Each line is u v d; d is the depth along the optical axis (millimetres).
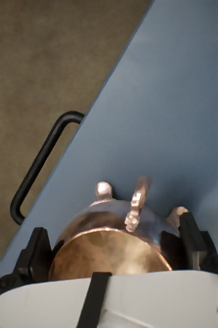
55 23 1147
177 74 223
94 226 182
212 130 226
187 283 126
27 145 1279
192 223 182
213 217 240
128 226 176
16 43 1194
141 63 226
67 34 1147
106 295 124
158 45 221
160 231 186
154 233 182
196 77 221
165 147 236
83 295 126
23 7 1158
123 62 228
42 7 1144
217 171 232
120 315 116
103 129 243
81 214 201
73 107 1204
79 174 255
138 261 245
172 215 238
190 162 235
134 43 224
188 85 223
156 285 126
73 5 1120
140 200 161
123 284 129
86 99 1186
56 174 259
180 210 240
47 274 192
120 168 247
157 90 228
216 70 217
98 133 244
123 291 125
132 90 232
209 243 177
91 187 255
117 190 251
